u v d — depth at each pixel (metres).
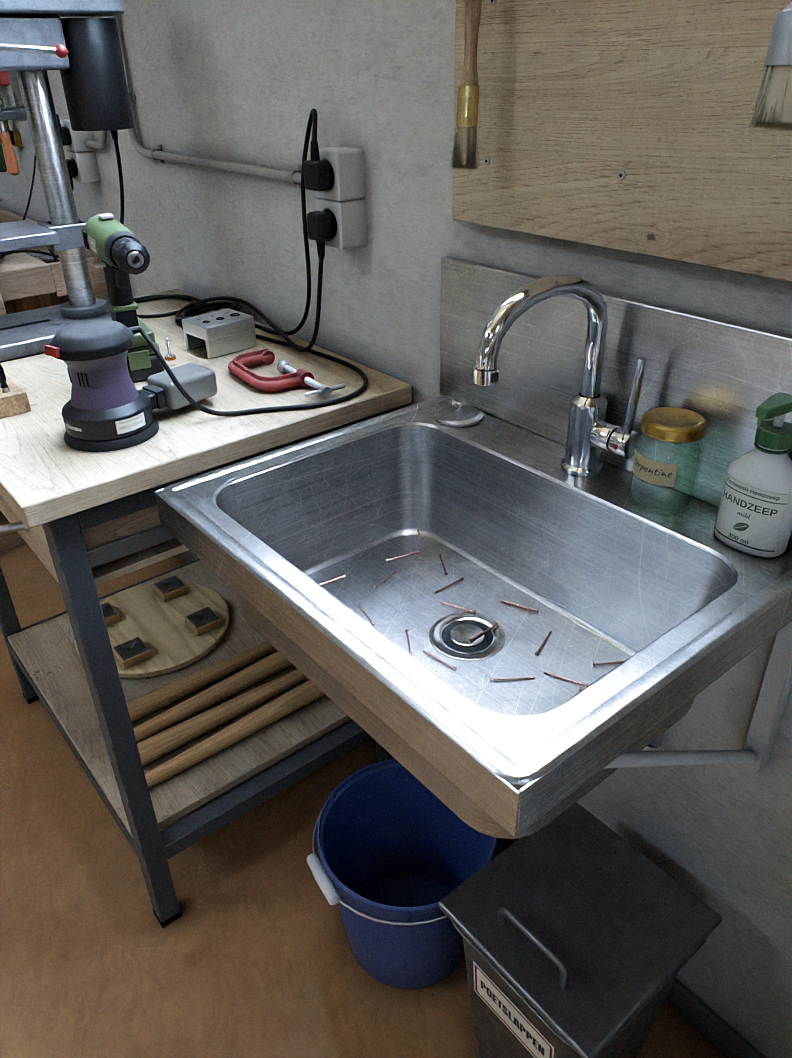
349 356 1.332
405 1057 1.180
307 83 1.175
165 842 1.298
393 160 1.088
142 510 1.077
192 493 0.917
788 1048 1.076
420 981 1.251
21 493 0.925
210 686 1.592
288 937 1.345
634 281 0.858
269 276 1.446
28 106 1.288
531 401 1.023
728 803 1.010
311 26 1.125
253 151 1.348
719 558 0.785
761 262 0.716
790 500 0.741
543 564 0.982
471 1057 1.178
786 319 0.745
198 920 1.375
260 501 0.979
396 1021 1.224
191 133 1.489
